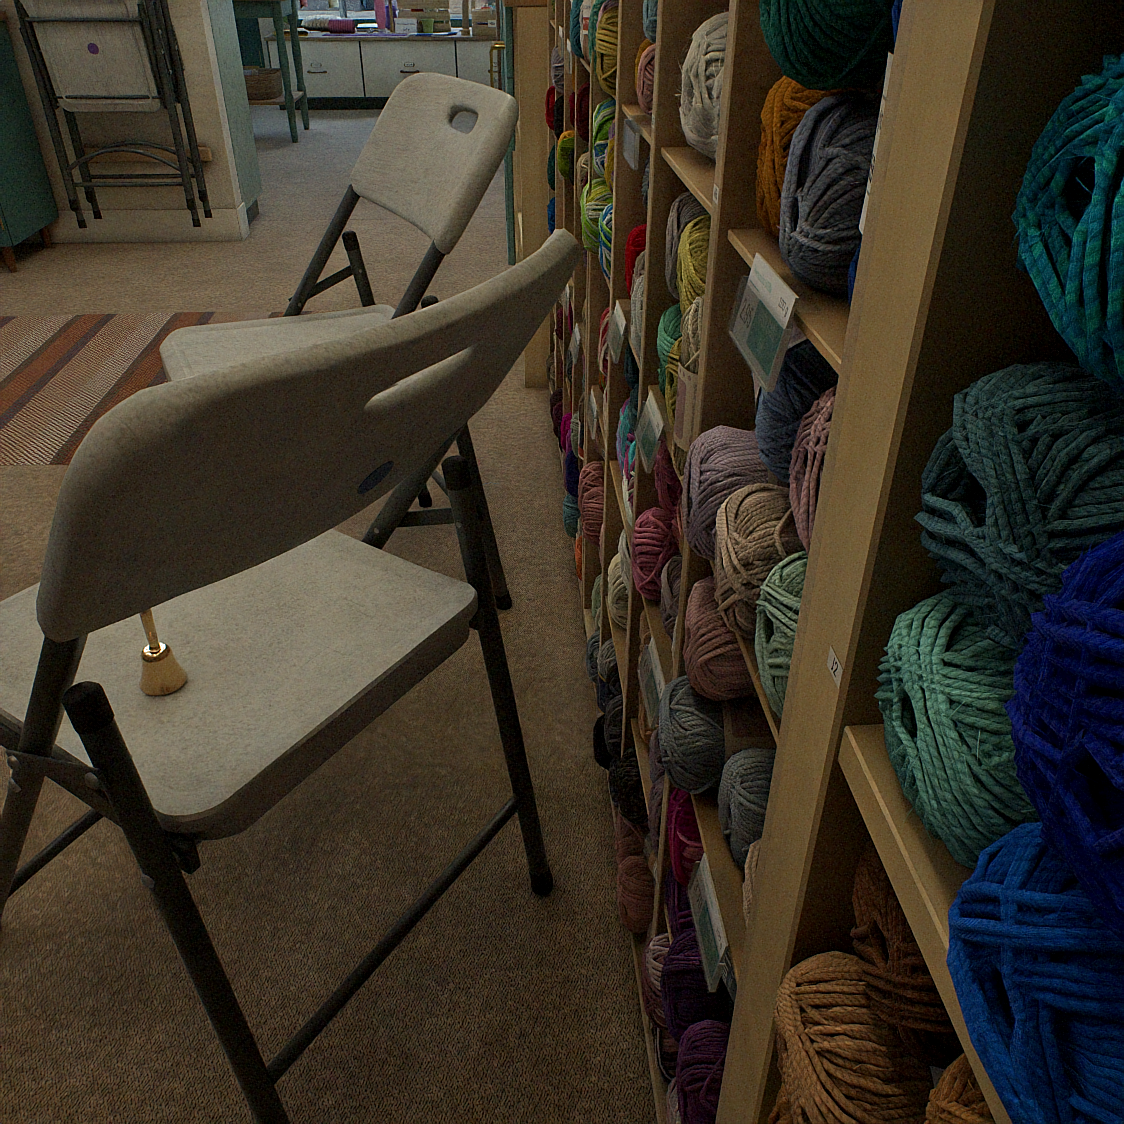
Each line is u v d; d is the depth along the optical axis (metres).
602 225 1.090
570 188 1.742
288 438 0.543
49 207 3.593
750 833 0.616
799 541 0.504
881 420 0.296
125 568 0.554
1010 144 0.244
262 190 4.141
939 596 0.295
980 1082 0.254
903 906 0.299
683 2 0.708
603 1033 1.033
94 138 3.553
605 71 0.985
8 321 2.957
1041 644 0.189
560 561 1.820
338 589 0.981
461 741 1.410
